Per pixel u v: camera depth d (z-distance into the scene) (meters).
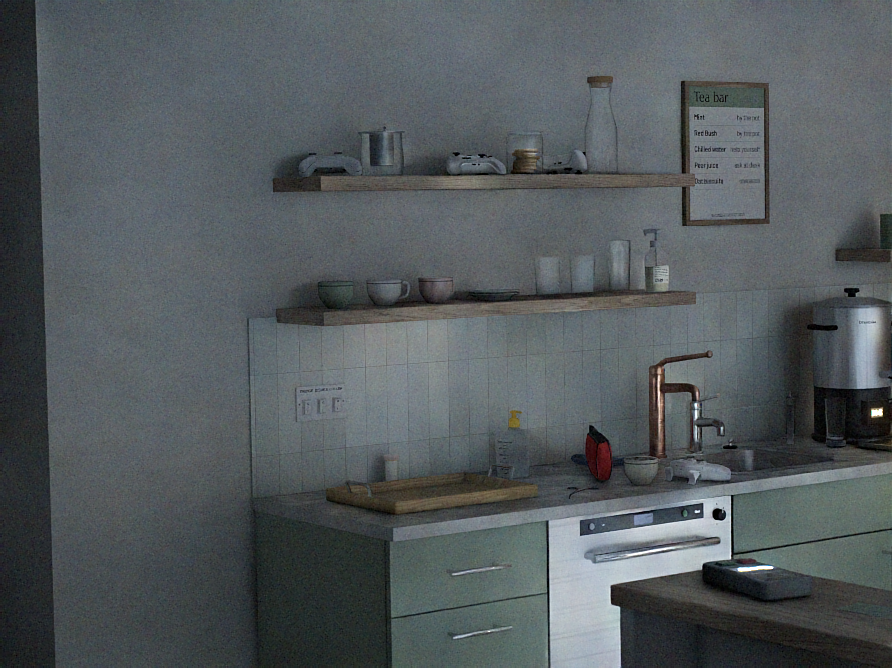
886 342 5.733
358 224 5.035
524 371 5.359
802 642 2.482
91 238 4.604
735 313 5.810
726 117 5.748
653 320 5.624
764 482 5.058
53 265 4.551
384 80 5.063
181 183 4.735
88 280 4.604
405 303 5.045
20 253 4.635
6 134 4.664
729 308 5.795
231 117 4.807
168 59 4.701
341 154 4.997
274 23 4.867
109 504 4.660
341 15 4.979
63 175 4.556
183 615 4.788
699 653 2.827
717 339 5.773
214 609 4.838
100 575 4.654
